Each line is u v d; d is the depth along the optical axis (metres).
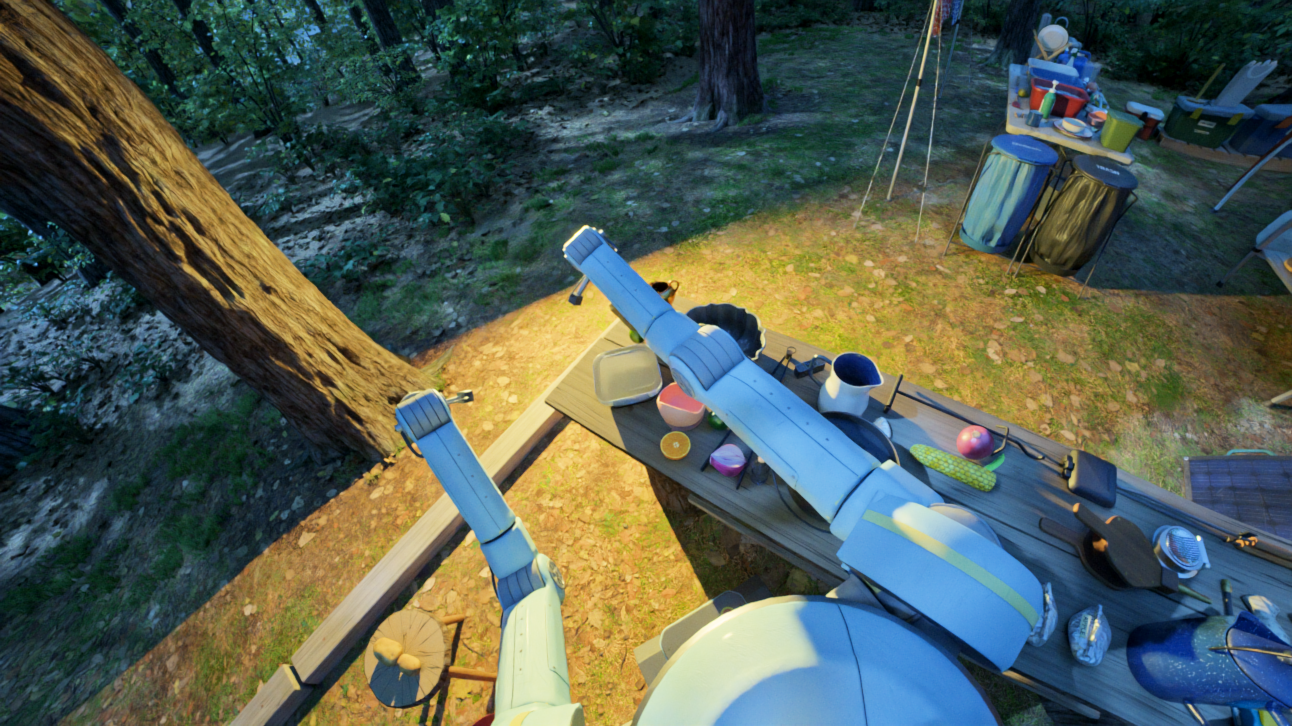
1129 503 0.679
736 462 0.862
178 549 1.675
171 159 1.014
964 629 0.278
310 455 1.984
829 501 0.440
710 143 3.924
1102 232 1.730
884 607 0.349
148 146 0.929
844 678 0.249
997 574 0.287
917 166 3.161
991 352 1.881
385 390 1.993
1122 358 1.715
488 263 2.975
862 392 0.835
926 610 0.296
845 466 0.441
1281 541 0.544
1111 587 0.587
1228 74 4.125
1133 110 3.151
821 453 0.457
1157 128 3.239
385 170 4.053
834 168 3.284
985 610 0.280
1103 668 0.513
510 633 0.522
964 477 0.771
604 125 4.715
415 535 1.606
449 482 0.635
